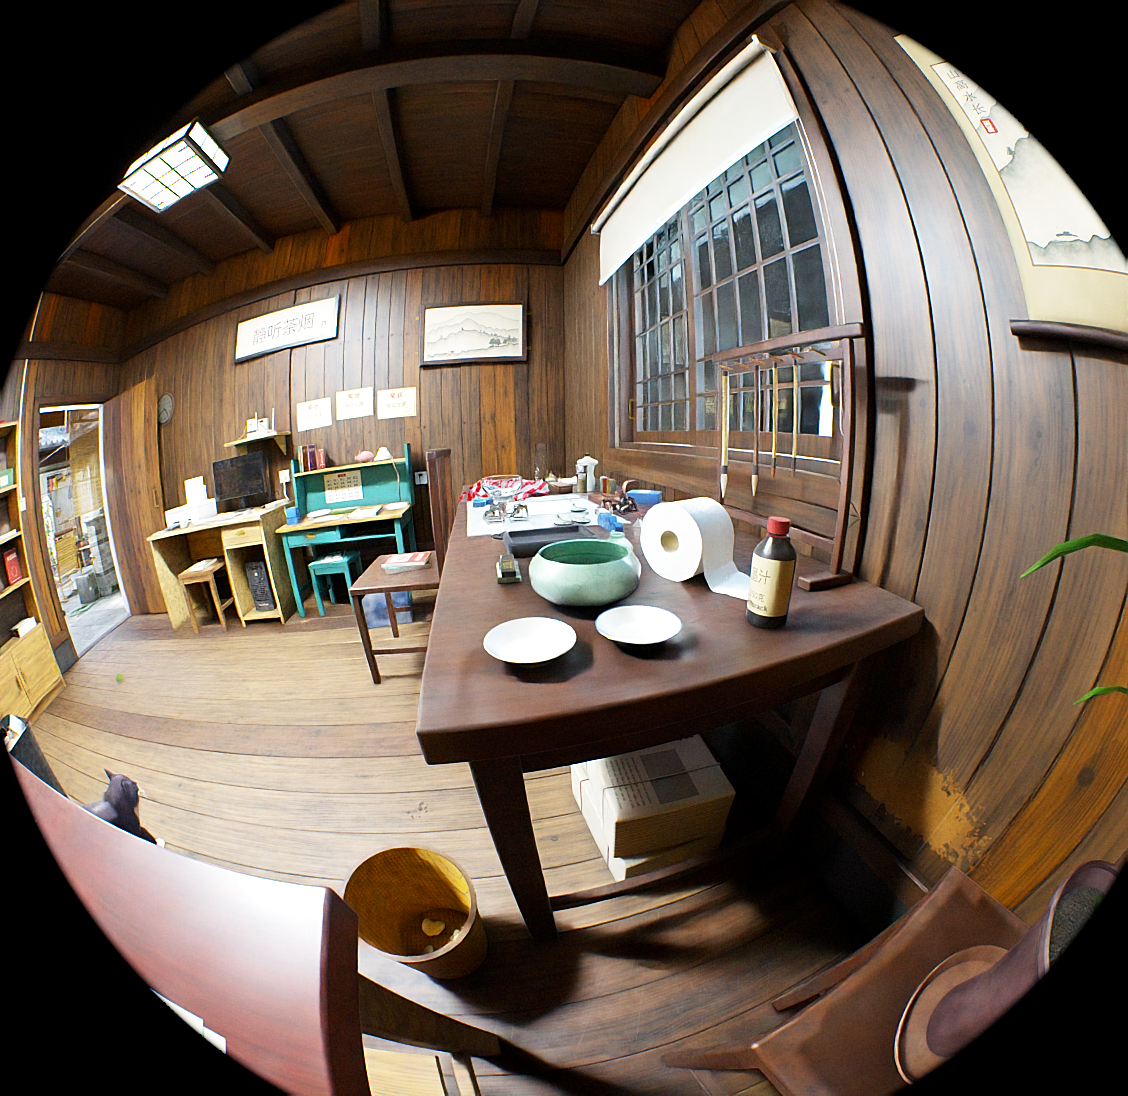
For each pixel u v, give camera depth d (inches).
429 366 97.54
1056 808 7.04
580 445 99.95
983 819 12.46
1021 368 10.28
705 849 30.87
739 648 16.79
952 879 7.42
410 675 66.08
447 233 84.88
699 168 29.48
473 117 42.68
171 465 75.88
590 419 89.20
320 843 29.92
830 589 22.90
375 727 51.60
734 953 21.10
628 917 26.60
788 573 17.25
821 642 16.69
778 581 17.35
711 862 26.15
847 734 26.79
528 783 44.12
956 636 17.51
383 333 90.28
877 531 23.86
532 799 41.60
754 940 22.11
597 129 51.39
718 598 22.25
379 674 62.98
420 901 24.83
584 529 34.25
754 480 29.58
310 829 31.35
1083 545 2.51
